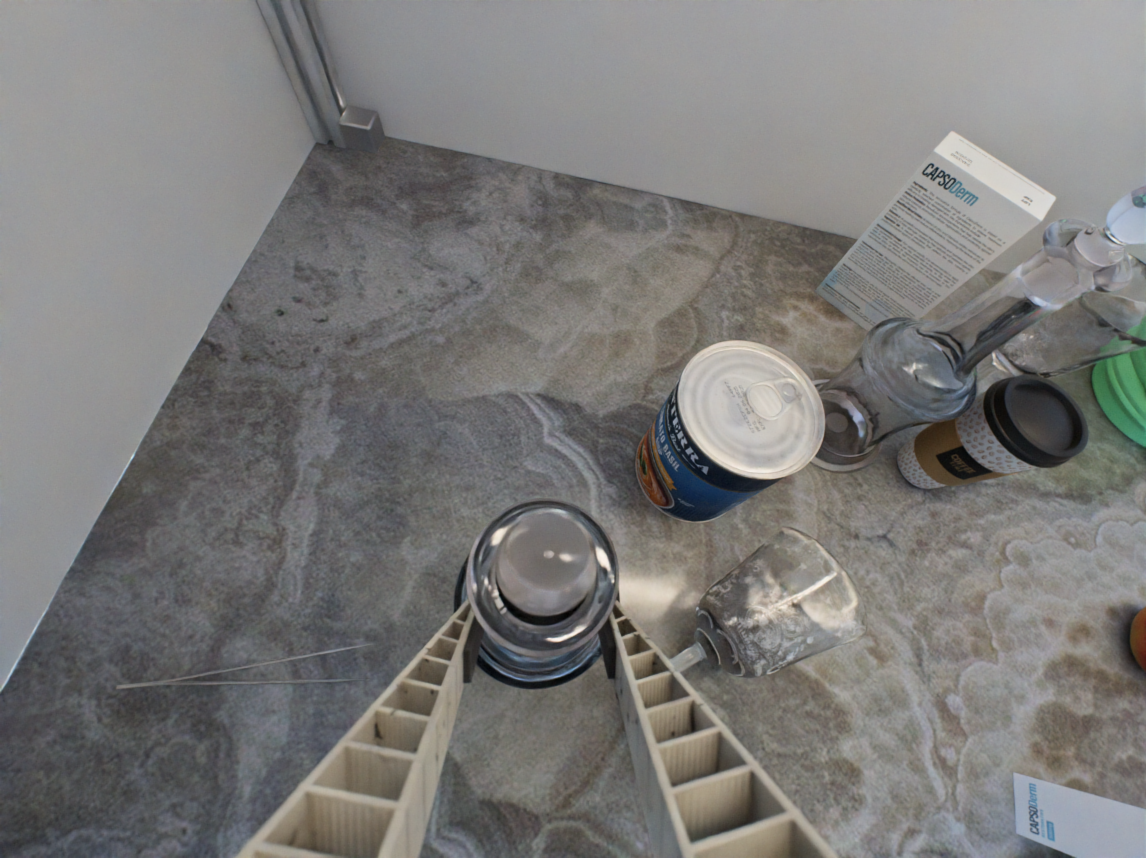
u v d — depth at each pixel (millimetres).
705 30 351
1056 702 335
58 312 257
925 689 327
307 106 420
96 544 297
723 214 486
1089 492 410
